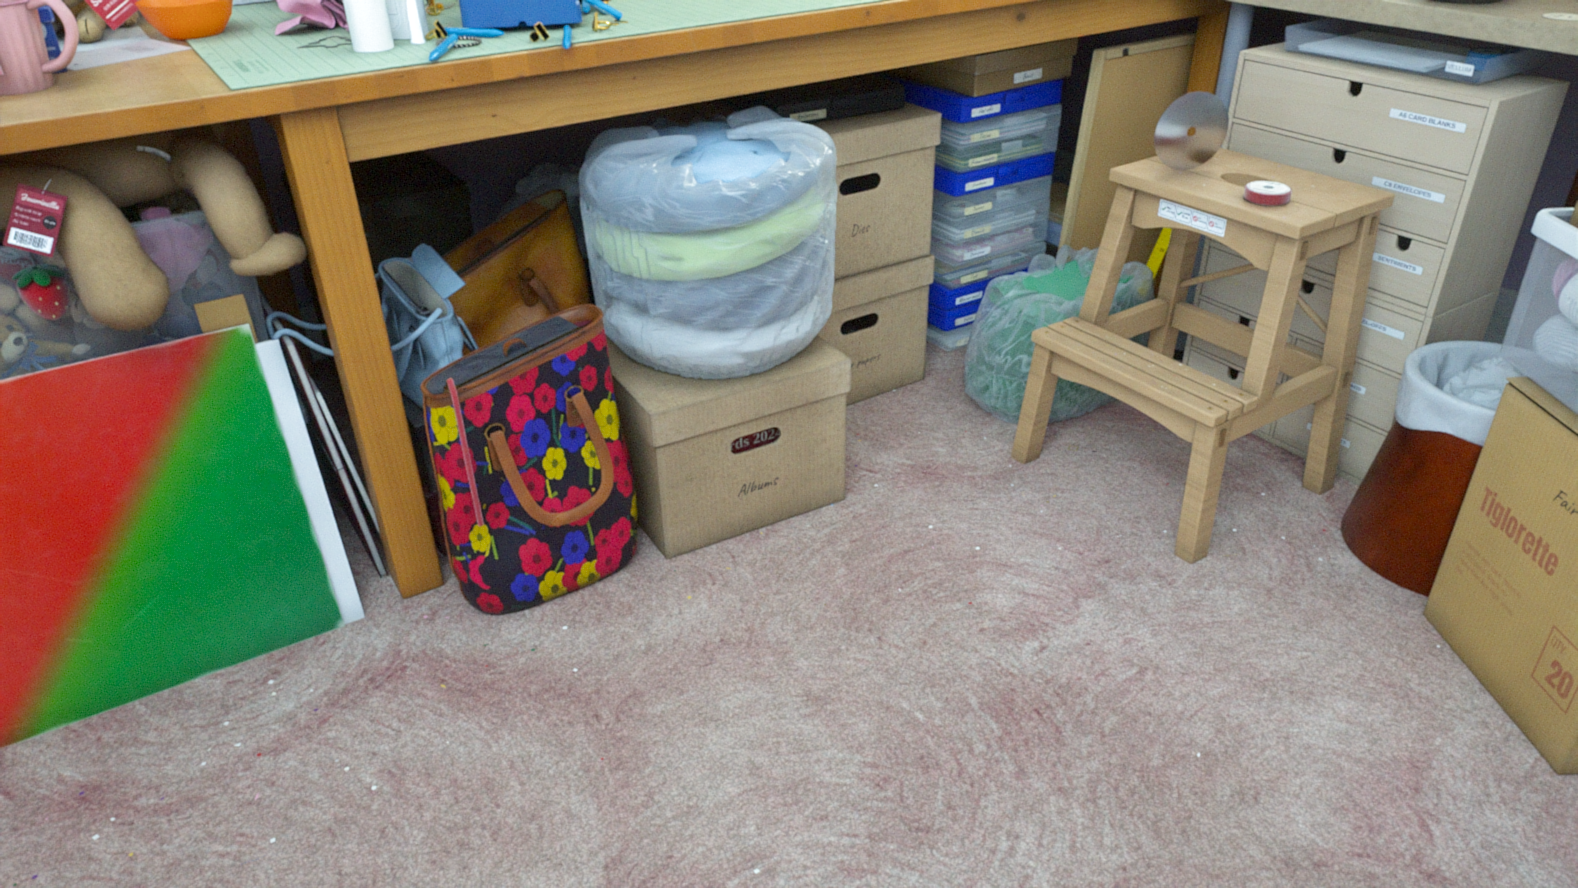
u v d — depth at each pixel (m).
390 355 1.468
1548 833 1.241
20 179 1.262
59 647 1.413
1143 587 1.632
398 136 1.362
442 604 1.633
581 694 1.465
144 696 1.476
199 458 1.455
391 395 1.493
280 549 1.529
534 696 1.463
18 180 1.262
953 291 2.247
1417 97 1.586
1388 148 1.643
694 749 1.377
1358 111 1.664
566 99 1.457
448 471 1.482
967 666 1.495
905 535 1.758
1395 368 1.736
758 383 1.647
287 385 1.495
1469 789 1.297
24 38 1.214
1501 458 1.386
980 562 1.693
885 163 1.926
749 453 1.699
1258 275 1.897
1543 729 1.331
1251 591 1.619
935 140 1.955
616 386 1.677
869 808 1.292
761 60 1.589
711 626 1.577
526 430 1.515
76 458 1.383
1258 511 1.794
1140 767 1.336
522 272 1.912
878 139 1.887
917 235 2.036
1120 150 2.189
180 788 1.340
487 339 1.916
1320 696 1.432
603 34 1.444
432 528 1.731
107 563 1.423
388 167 2.068
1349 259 1.642
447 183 1.976
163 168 1.362
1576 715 1.276
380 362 1.464
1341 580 1.636
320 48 1.405
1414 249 1.655
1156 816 1.273
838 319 2.017
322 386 2.244
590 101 1.476
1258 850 1.230
